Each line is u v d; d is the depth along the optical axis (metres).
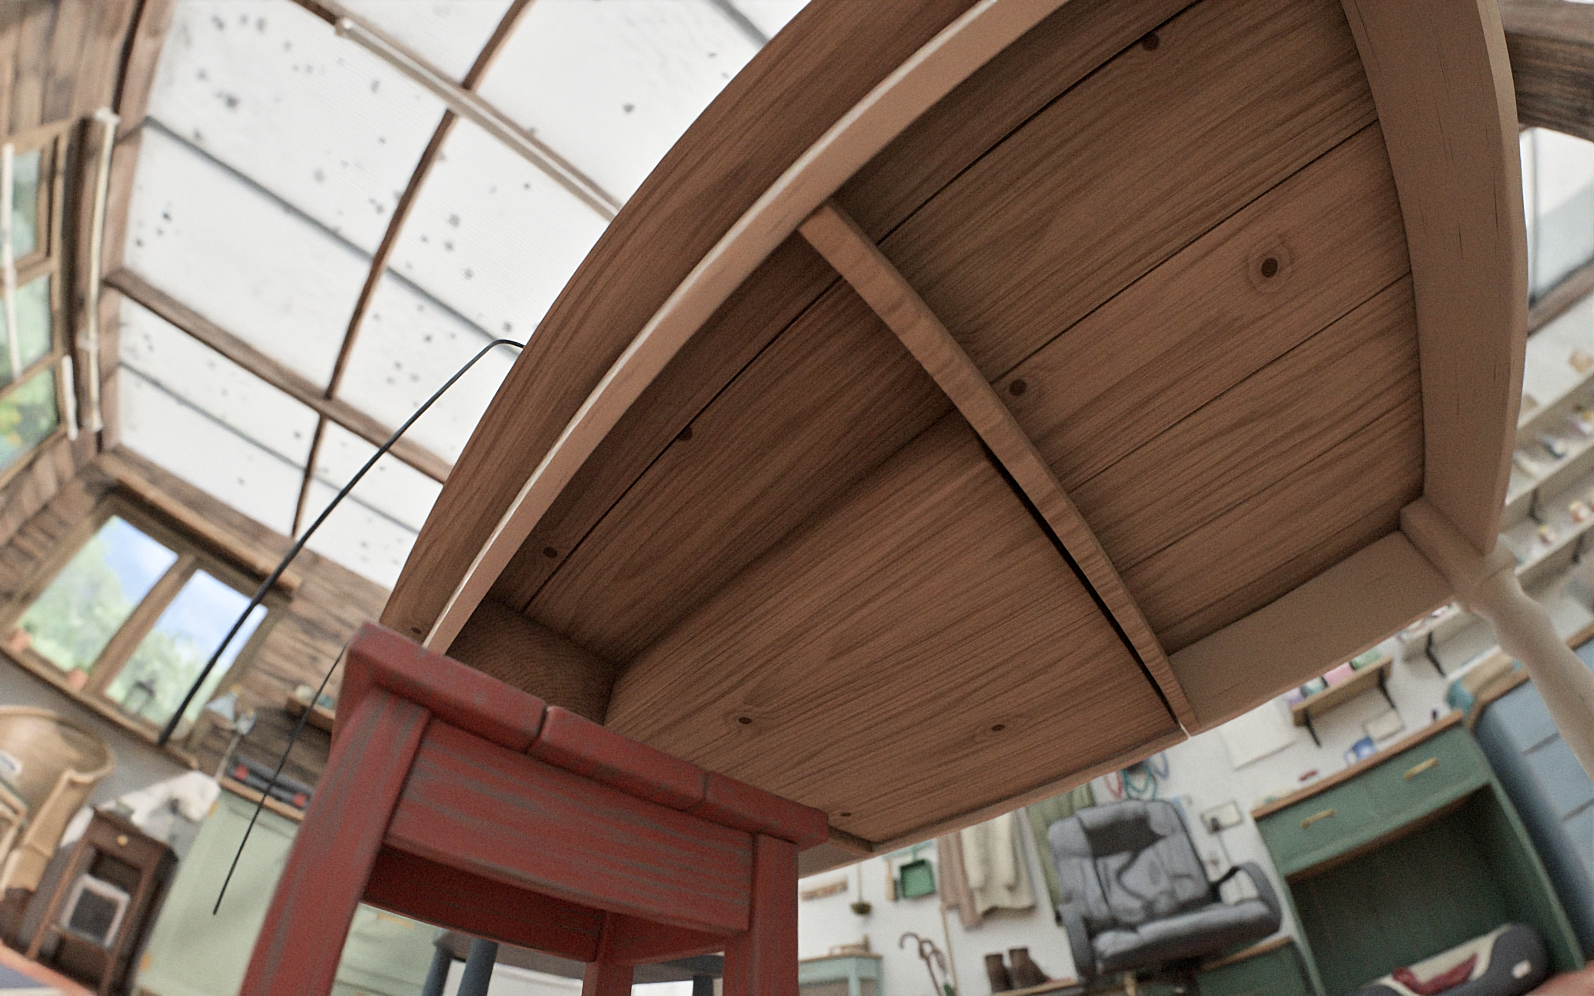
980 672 0.530
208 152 1.092
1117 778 2.446
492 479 0.477
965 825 0.781
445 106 1.228
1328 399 0.393
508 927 0.391
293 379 1.791
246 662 2.101
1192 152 0.270
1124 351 0.386
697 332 0.387
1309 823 1.452
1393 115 0.201
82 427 1.512
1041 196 0.308
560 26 1.113
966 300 0.366
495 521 0.514
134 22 0.606
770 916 0.309
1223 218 0.300
